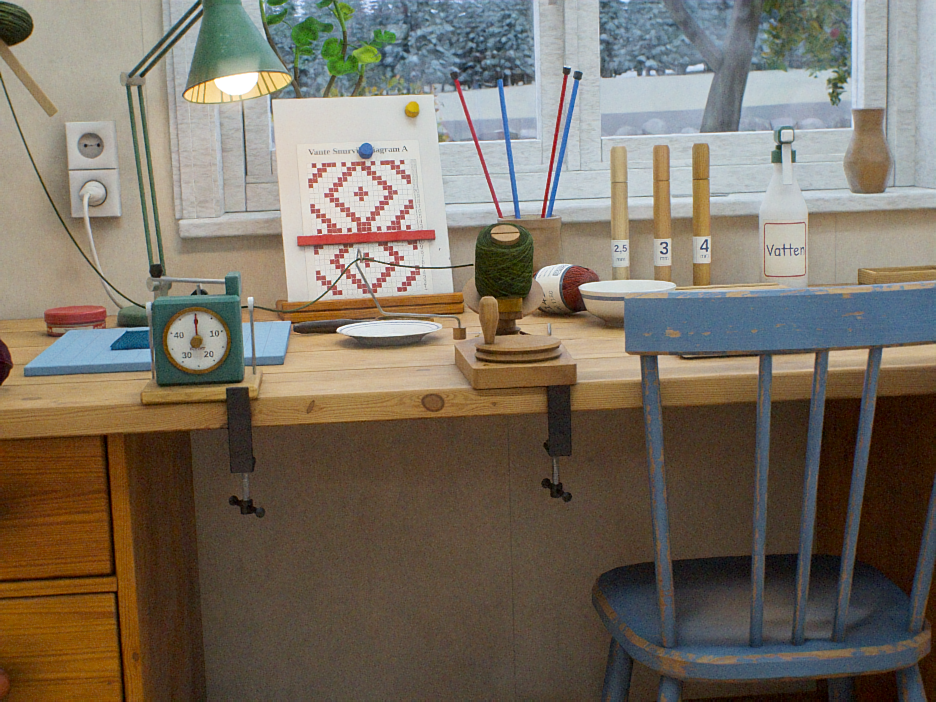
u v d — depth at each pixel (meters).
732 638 1.708
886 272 2.258
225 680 2.413
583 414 2.396
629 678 1.980
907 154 2.478
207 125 2.268
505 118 2.265
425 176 2.218
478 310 1.740
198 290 1.606
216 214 2.299
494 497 2.405
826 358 1.544
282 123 2.201
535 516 2.415
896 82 2.460
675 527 2.438
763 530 1.620
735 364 1.675
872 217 2.387
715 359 1.712
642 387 1.579
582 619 2.448
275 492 2.373
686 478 2.427
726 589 1.881
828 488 2.345
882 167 2.327
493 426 2.387
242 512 1.614
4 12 1.699
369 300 2.138
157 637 1.827
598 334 1.928
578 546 2.429
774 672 1.653
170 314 1.562
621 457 2.412
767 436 1.577
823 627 1.734
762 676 1.653
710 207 2.322
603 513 2.424
